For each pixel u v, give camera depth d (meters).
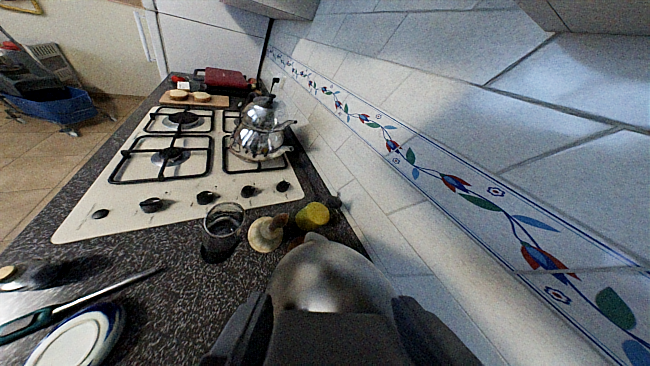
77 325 0.195
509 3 0.187
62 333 0.188
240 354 0.058
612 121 0.136
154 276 0.270
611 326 0.133
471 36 0.214
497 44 0.193
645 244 0.123
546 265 0.160
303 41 0.653
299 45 0.685
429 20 0.258
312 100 0.572
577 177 0.148
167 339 0.222
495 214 0.190
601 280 0.137
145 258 0.286
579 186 0.147
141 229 0.320
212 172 0.467
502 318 0.182
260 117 0.390
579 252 0.145
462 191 0.216
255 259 0.322
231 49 1.102
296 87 0.695
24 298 0.223
